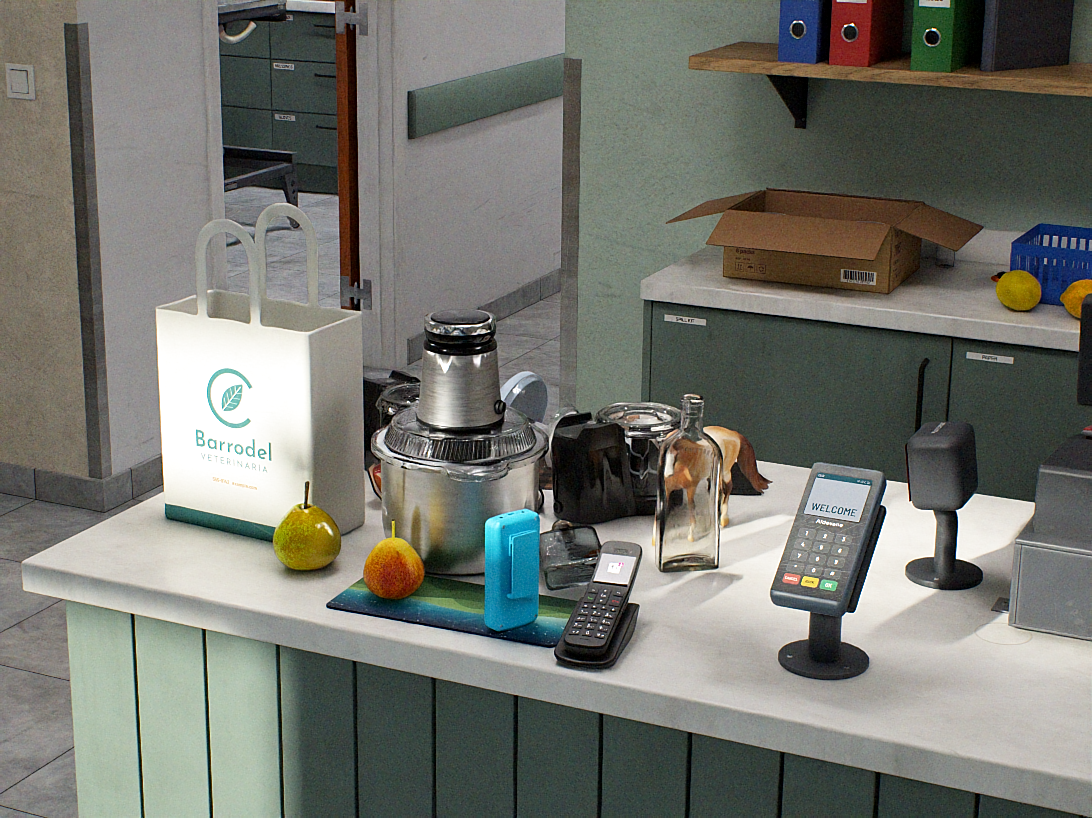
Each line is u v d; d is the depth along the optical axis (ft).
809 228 12.508
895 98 13.455
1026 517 8.480
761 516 8.454
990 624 7.373
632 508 8.409
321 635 7.328
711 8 13.842
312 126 30.758
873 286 12.578
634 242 14.541
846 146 13.684
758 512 8.501
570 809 7.256
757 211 13.442
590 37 14.279
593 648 6.936
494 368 7.728
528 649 7.110
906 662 7.040
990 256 13.394
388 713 7.495
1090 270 12.163
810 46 12.646
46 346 17.130
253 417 7.982
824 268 12.674
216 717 7.858
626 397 14.891
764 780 6.883
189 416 8.145
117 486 17.399
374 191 21.167
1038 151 13.141
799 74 12.700
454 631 7.255
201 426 8.127
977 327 11.989
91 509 17.338
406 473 7.658
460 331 7.604
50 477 17.444
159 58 17.179
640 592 7.631
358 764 7.619
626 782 7.124
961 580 7.714
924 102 13.379
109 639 7.992
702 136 14.110
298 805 7.795
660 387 13.031
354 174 21.457
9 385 17.418
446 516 7.641
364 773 7.616
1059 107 13.011
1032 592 7.236
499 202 23.425
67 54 16.251
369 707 7.526
